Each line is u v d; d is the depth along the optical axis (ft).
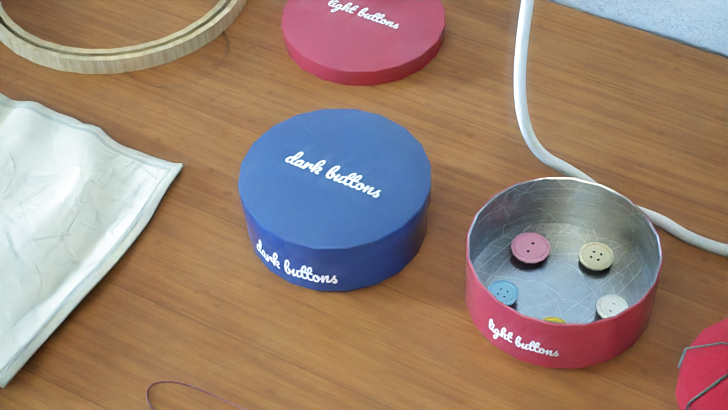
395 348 2.051
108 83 2.455
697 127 2.353
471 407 1.978
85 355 2.053
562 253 2.161
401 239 2.076
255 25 2.555
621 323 1.964
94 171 2.279
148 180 2.280
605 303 2.076
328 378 2.017
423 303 2.107
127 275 2.156
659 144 2.327
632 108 2.387
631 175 2.280
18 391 2.012
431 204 2.245
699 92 2.411
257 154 2.165
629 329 1.993
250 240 2.200
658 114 2.376
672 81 2.432
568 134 2.347
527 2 2.139
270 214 2.079
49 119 2.370
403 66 2.429
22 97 2.435
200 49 2.513
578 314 2.079
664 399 1.981
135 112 2.404
